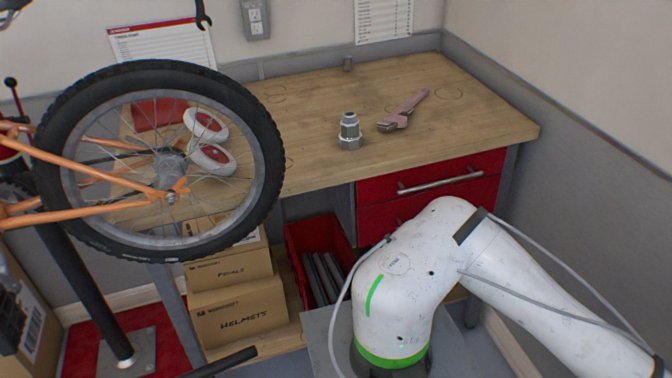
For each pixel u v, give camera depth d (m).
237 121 0.838
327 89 1.435
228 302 1.453
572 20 1.040
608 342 0.727
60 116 0.733
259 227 1.487
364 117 1.284
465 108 1.294
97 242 0.892
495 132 1.187
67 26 1.264
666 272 0.951
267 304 1.521
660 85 0.871
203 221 1.525
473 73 1.479
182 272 1.915
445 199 0.833
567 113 1.116
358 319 0.737
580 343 0.733
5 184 0.836
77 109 0.734
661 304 0.981
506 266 0.765
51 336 1.742
